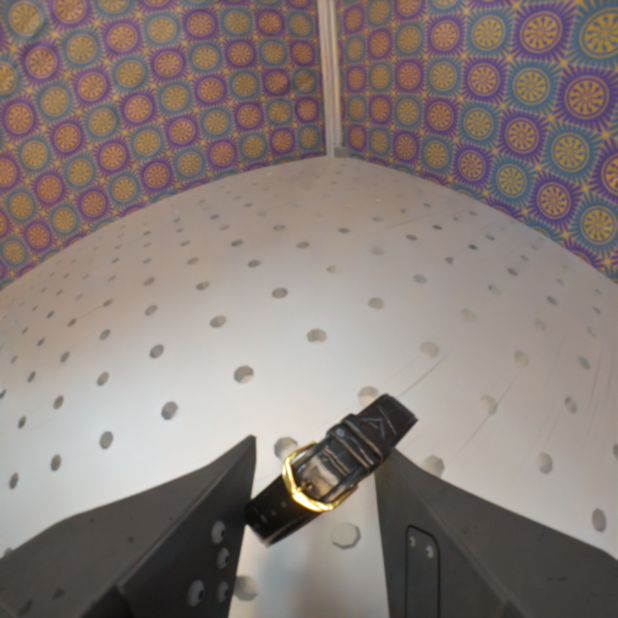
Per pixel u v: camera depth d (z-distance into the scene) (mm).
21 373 138
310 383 134
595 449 72
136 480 92
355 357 144
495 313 158
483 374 125
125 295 206
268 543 53
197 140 398
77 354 154
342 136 525
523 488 74
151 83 275
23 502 66
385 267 204
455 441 101
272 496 58
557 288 172
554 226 232
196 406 126
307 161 528
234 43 294
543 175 214
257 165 503
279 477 60
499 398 112
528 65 144
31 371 140
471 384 122
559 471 73
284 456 116
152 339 163
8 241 258
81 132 256
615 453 69
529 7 97
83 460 95
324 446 63
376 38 285
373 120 423
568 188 190
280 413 122
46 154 235
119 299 202
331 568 67
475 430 102
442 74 249
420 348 150
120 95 258
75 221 341
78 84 201
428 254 216
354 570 65
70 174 286
